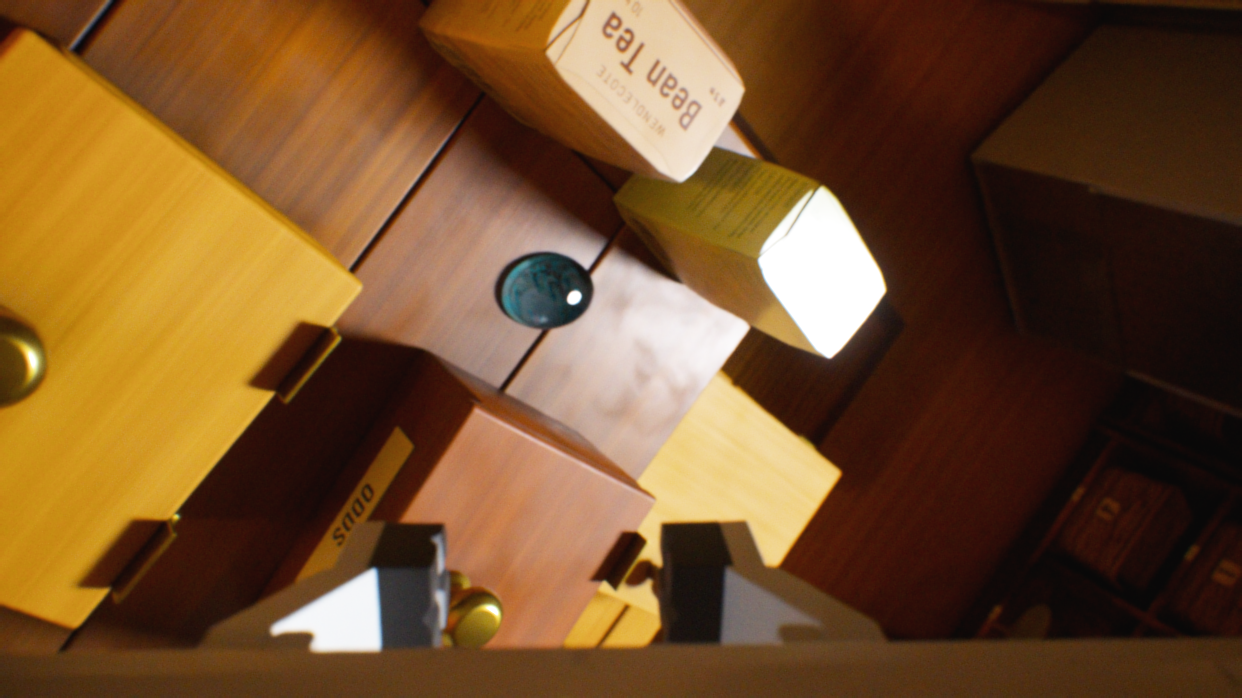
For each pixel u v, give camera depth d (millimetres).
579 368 362
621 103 229
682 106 240
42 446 208
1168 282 1440
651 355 380
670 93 236
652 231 330
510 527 294
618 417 383
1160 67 1512
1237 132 1342
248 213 215
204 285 215
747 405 719
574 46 216
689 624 136
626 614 887
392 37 276
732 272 299
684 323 384
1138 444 2163
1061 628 2413
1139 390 2254
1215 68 1451
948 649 100
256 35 255
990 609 2213
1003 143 1567
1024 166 1504
